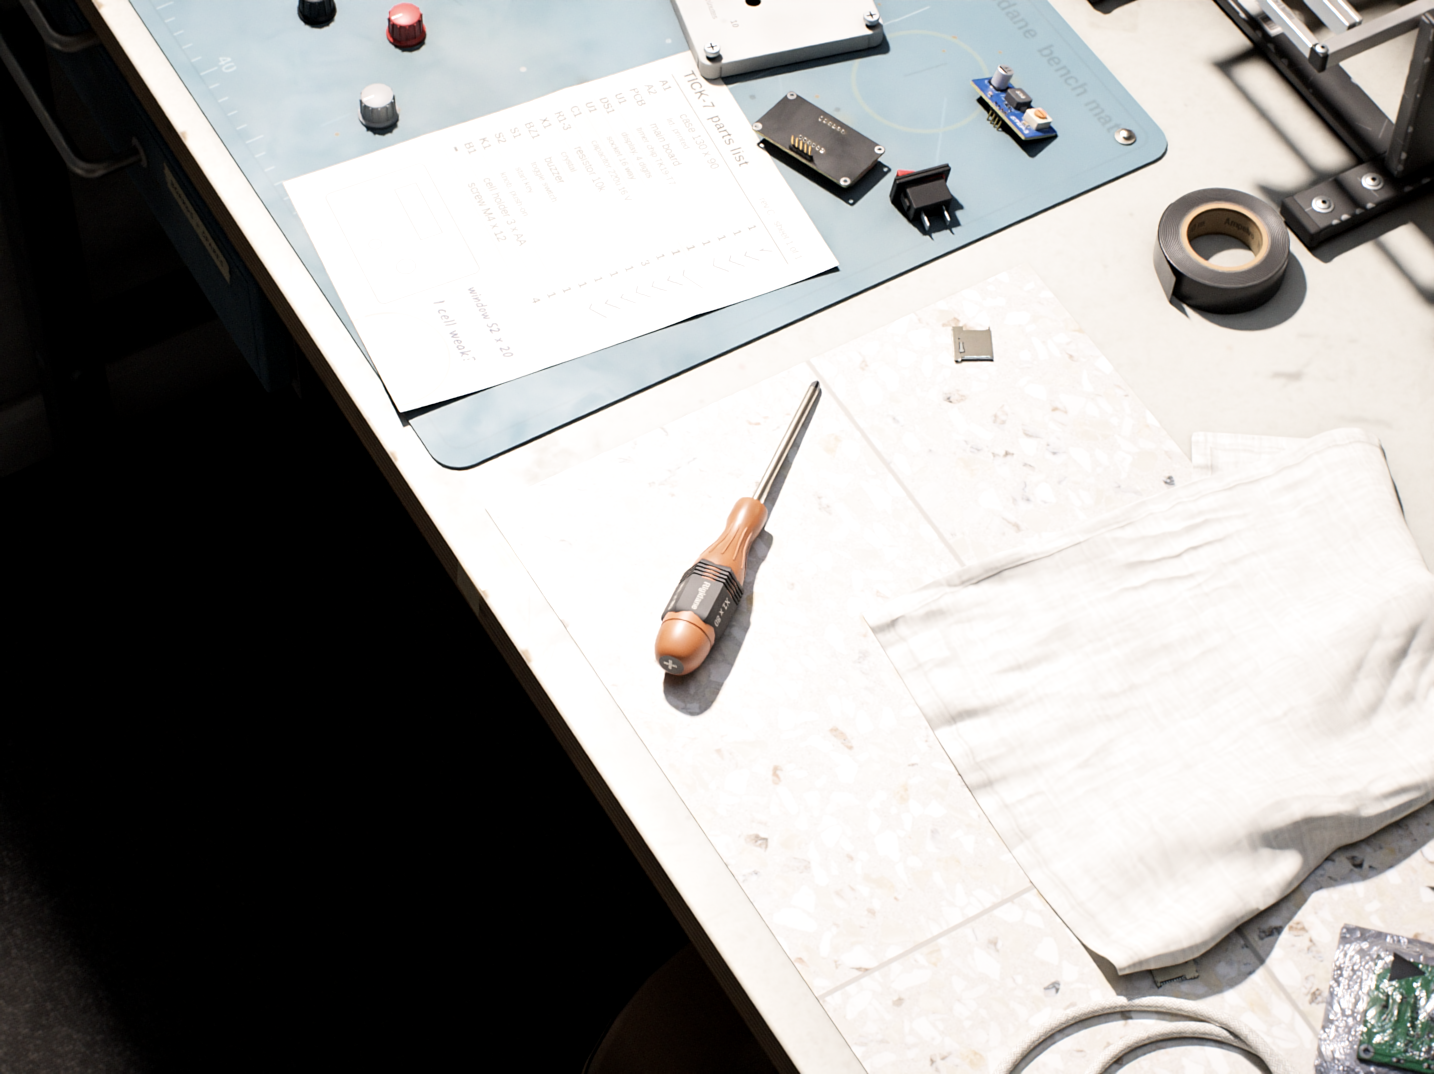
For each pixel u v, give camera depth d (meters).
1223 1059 1.330
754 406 1.509
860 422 1.505
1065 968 1.352
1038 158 1.594
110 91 1.826
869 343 1.530
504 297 1.540
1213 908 1.346
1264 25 1.632
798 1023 1.338
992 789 1.397
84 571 2.517
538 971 2.335
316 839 2.391
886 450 1.497
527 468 1.489
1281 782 1.376
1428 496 1.489
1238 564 1.458
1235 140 1.606
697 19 1.626
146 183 1.840
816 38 1.620
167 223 1.834
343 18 1.638
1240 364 1.529
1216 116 1.615
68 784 2.412
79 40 1.727
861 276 1.551
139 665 2.471
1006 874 1.376
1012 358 1.527
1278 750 1.393
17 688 2.457
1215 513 1.477
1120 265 1.561
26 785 2.411
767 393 1.513
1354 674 1.411
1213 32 1.646
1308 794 1.370
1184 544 1.468
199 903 2.360
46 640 2.481
